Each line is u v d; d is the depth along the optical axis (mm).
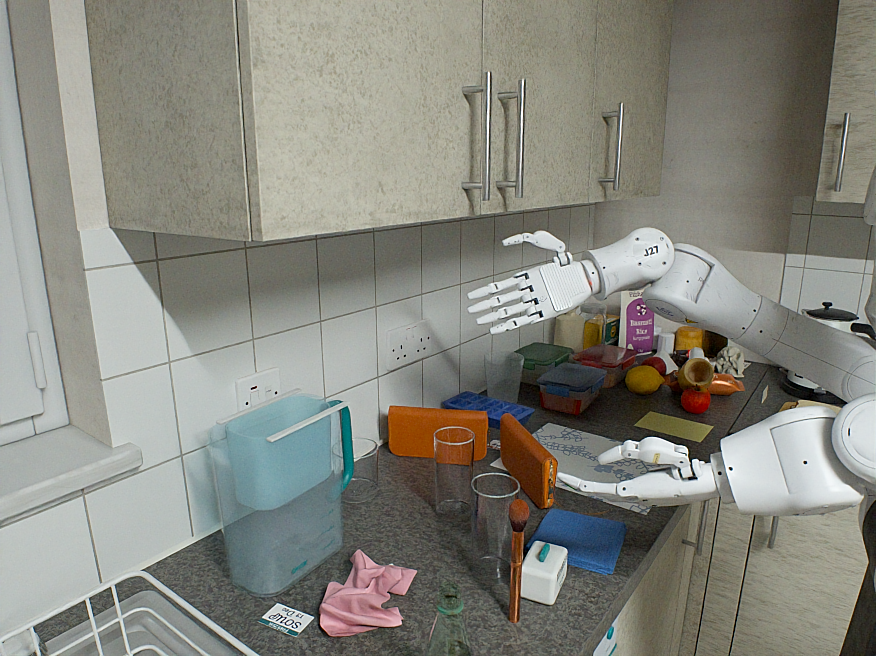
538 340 1850
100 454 815
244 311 979
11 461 792
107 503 840
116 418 833
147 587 853
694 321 896
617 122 1192
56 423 892
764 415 1442
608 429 1376
